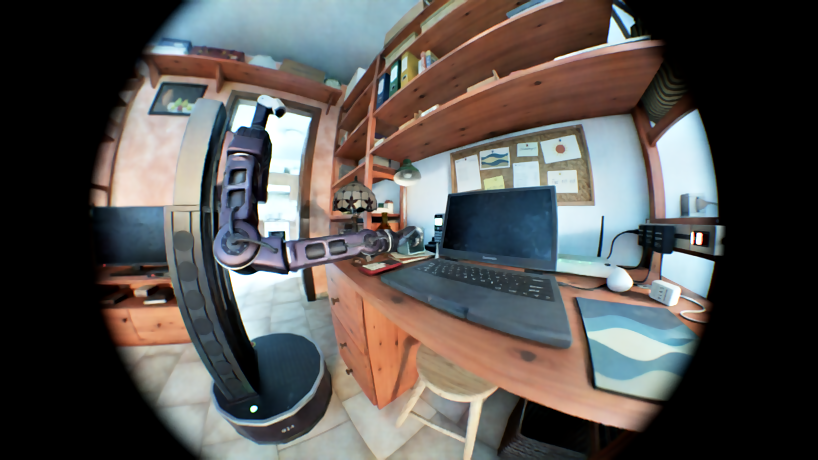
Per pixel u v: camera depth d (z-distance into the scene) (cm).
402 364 48.9
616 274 14.1
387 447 23.4
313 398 30.0
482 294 21.5
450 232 46.5
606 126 23.0
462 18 33.8
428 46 52.7
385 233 37.1
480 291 22.7
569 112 28.3
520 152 49.0
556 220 26.1
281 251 21.2
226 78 54.7
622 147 20.3
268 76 74.9
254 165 23.4
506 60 33.8
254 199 24.7
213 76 45.0
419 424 33.5
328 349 75.0
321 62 103.4
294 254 22.6
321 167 139.9
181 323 30.0
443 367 32.6
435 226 67.8
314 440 20.8
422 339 16.3
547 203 28.3
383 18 65.6
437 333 15.7
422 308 21.7
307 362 43.6
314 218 138.2
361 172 98.6
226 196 17.5
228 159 19.4
